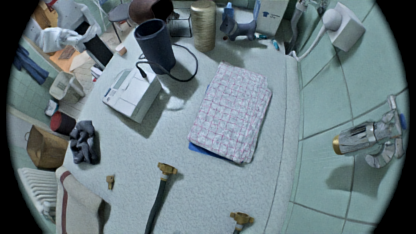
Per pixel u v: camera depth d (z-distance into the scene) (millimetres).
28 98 854
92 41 629
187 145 315
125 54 427
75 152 288
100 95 369
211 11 288
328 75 231
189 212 261
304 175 244
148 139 320
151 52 299
